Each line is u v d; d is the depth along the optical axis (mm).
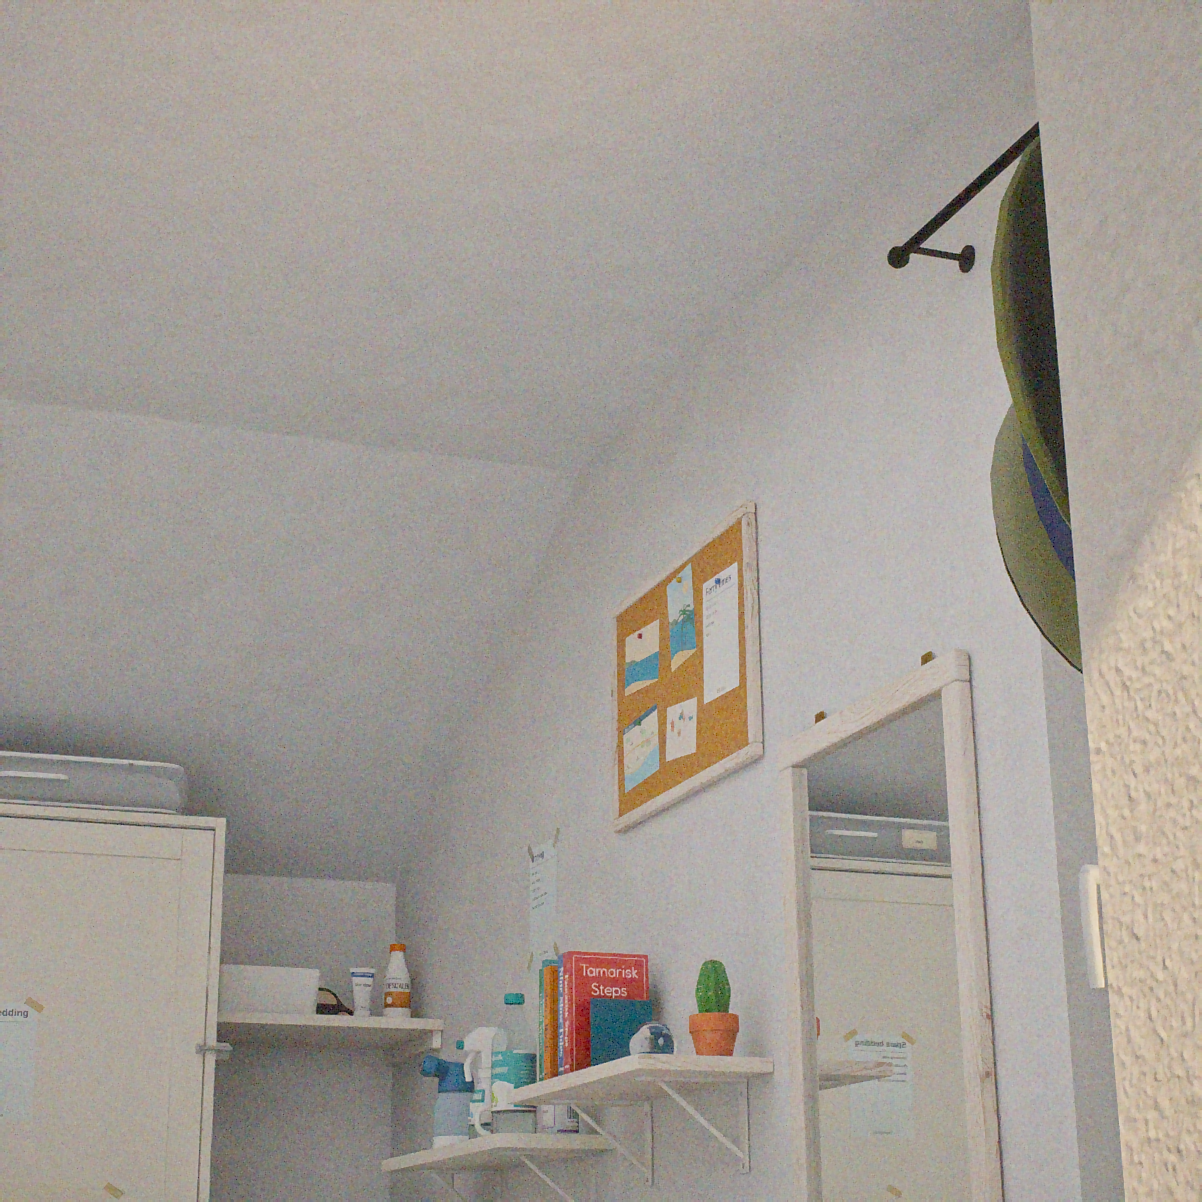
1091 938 2287
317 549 4079
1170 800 646
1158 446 671
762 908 3091
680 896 3377
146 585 4081
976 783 2568
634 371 3598
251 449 3859
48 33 2630
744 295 3331
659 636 3533
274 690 4368
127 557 4016
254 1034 4517
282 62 2696
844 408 3005
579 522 4005
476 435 3856
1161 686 657
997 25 2633
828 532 3013
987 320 2655
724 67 2717
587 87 2758
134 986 4084
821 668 2990
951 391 2723
